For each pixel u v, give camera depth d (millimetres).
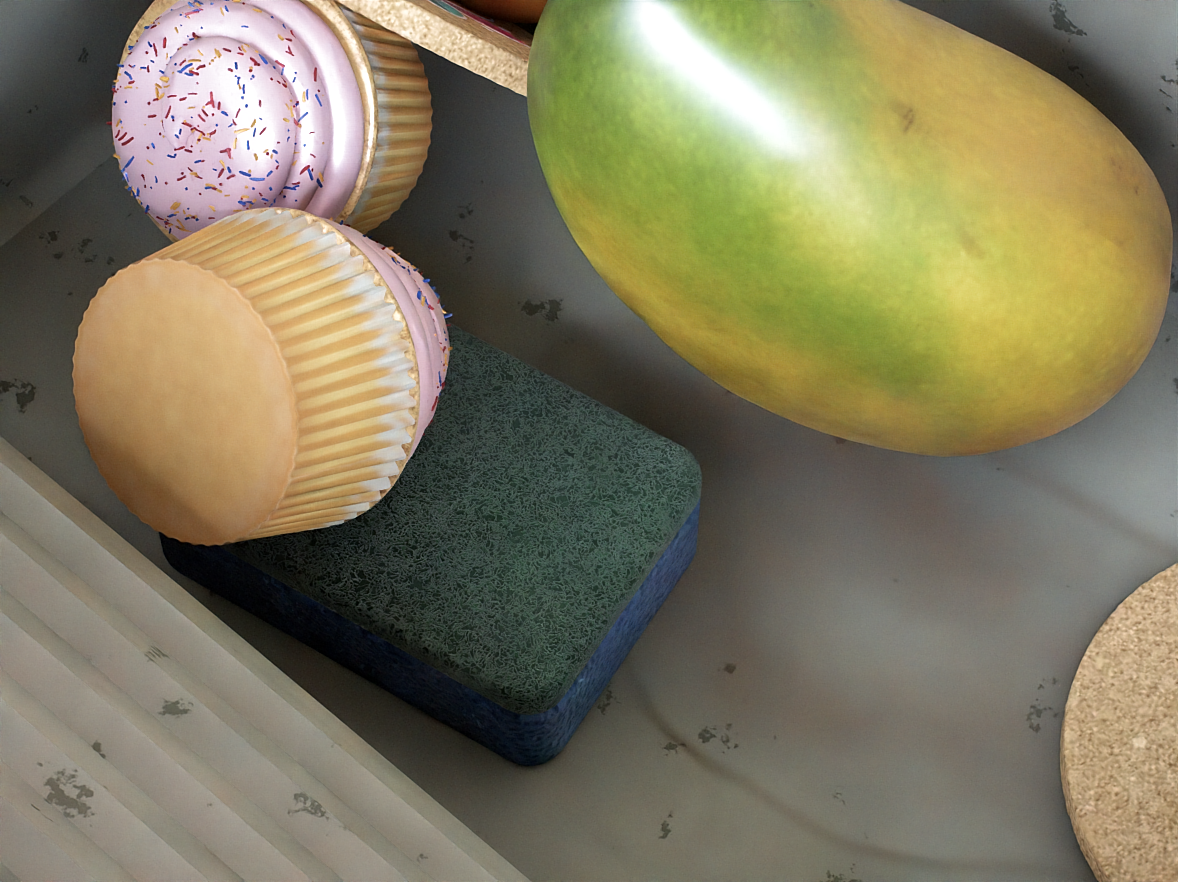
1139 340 591
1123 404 647
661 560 602
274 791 480
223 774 481
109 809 445
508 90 688
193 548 607
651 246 565
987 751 606
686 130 545
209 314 548
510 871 501
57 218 669
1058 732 608
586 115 552
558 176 570
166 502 565
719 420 644
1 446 541
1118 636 610
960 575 626
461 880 490
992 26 646
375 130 607
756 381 593
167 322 554
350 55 606
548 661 579
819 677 614
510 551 591
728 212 552
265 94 590
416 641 582
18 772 448
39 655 475
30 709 461
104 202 671
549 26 558
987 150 561
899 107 552
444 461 602
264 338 542
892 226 555
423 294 580
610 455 603
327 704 610
